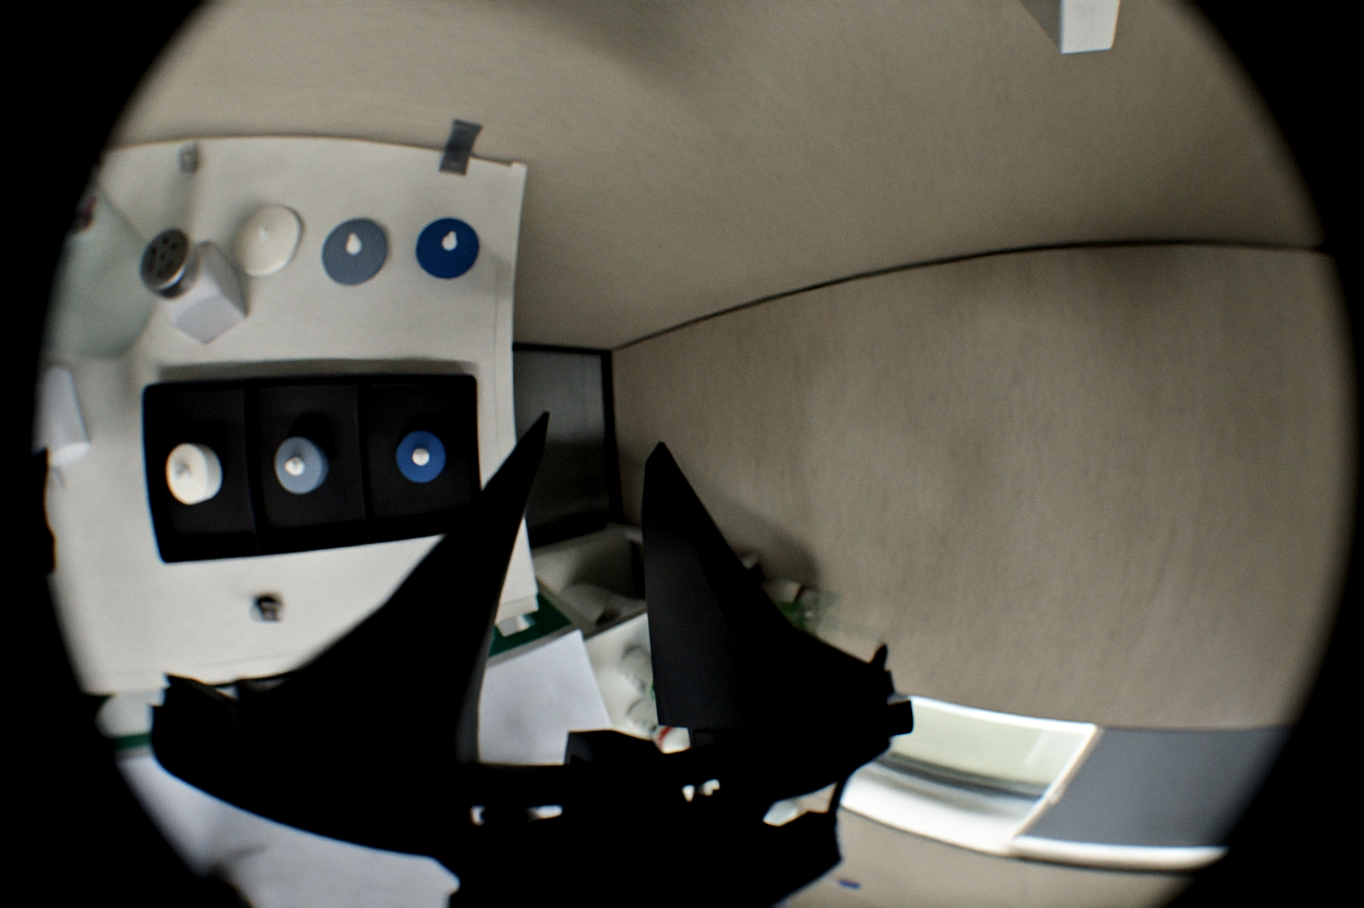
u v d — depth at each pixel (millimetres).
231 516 102
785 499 827
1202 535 169
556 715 273
